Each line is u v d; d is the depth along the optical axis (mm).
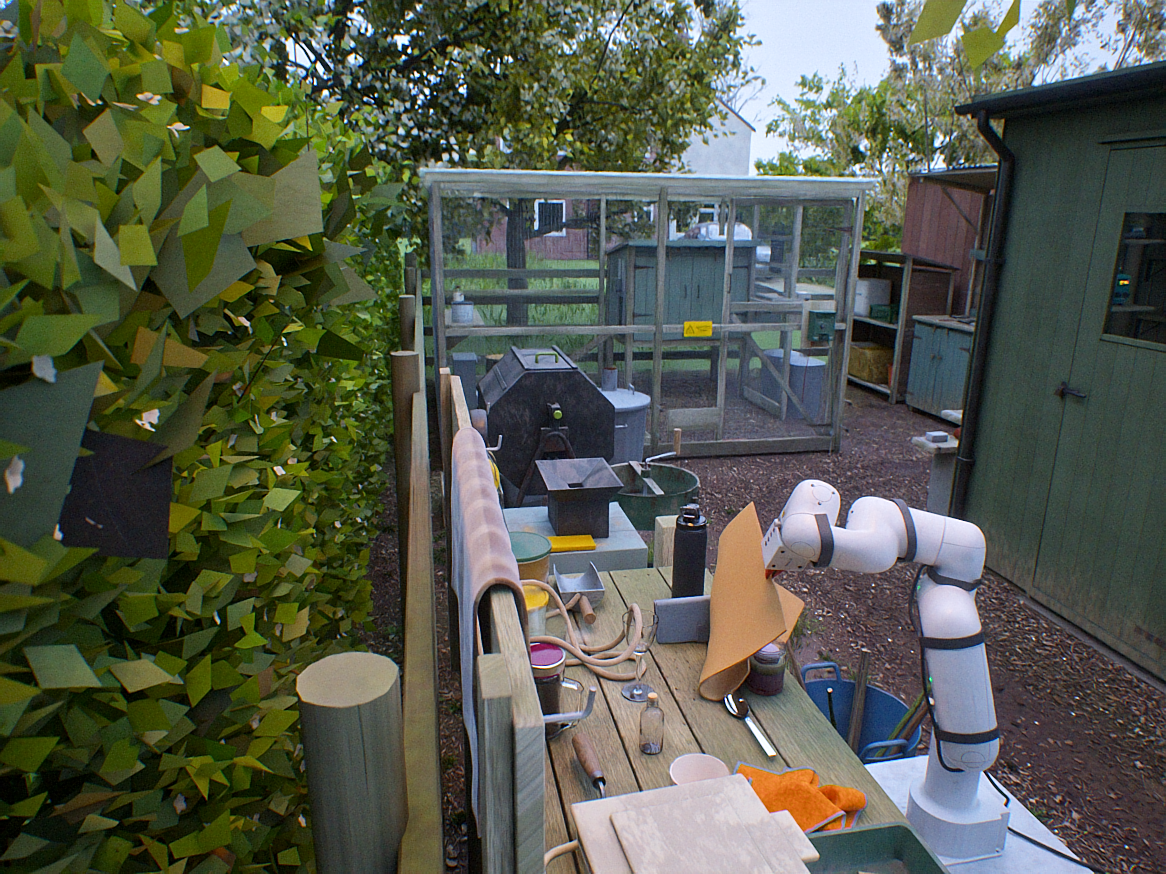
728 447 5929
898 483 5415
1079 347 3448
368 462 3510
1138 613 3215
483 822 637
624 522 2491
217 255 883
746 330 5710
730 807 902
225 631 1210
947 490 4670
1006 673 3184
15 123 637
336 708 661
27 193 631
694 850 841
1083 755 2704
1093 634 3412
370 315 3540
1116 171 3228
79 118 933
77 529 659
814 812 1169
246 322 1289
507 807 609
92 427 766
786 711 1452
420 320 4197
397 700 708
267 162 1208
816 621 3584
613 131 8440
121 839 819
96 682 678
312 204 1082
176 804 944
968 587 1219
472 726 948
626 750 1346
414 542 1392
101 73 763
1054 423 3612
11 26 762
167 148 775
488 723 586
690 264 7414
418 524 1472
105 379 690
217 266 882
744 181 5425
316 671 708
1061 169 3511
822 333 5696
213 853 985
